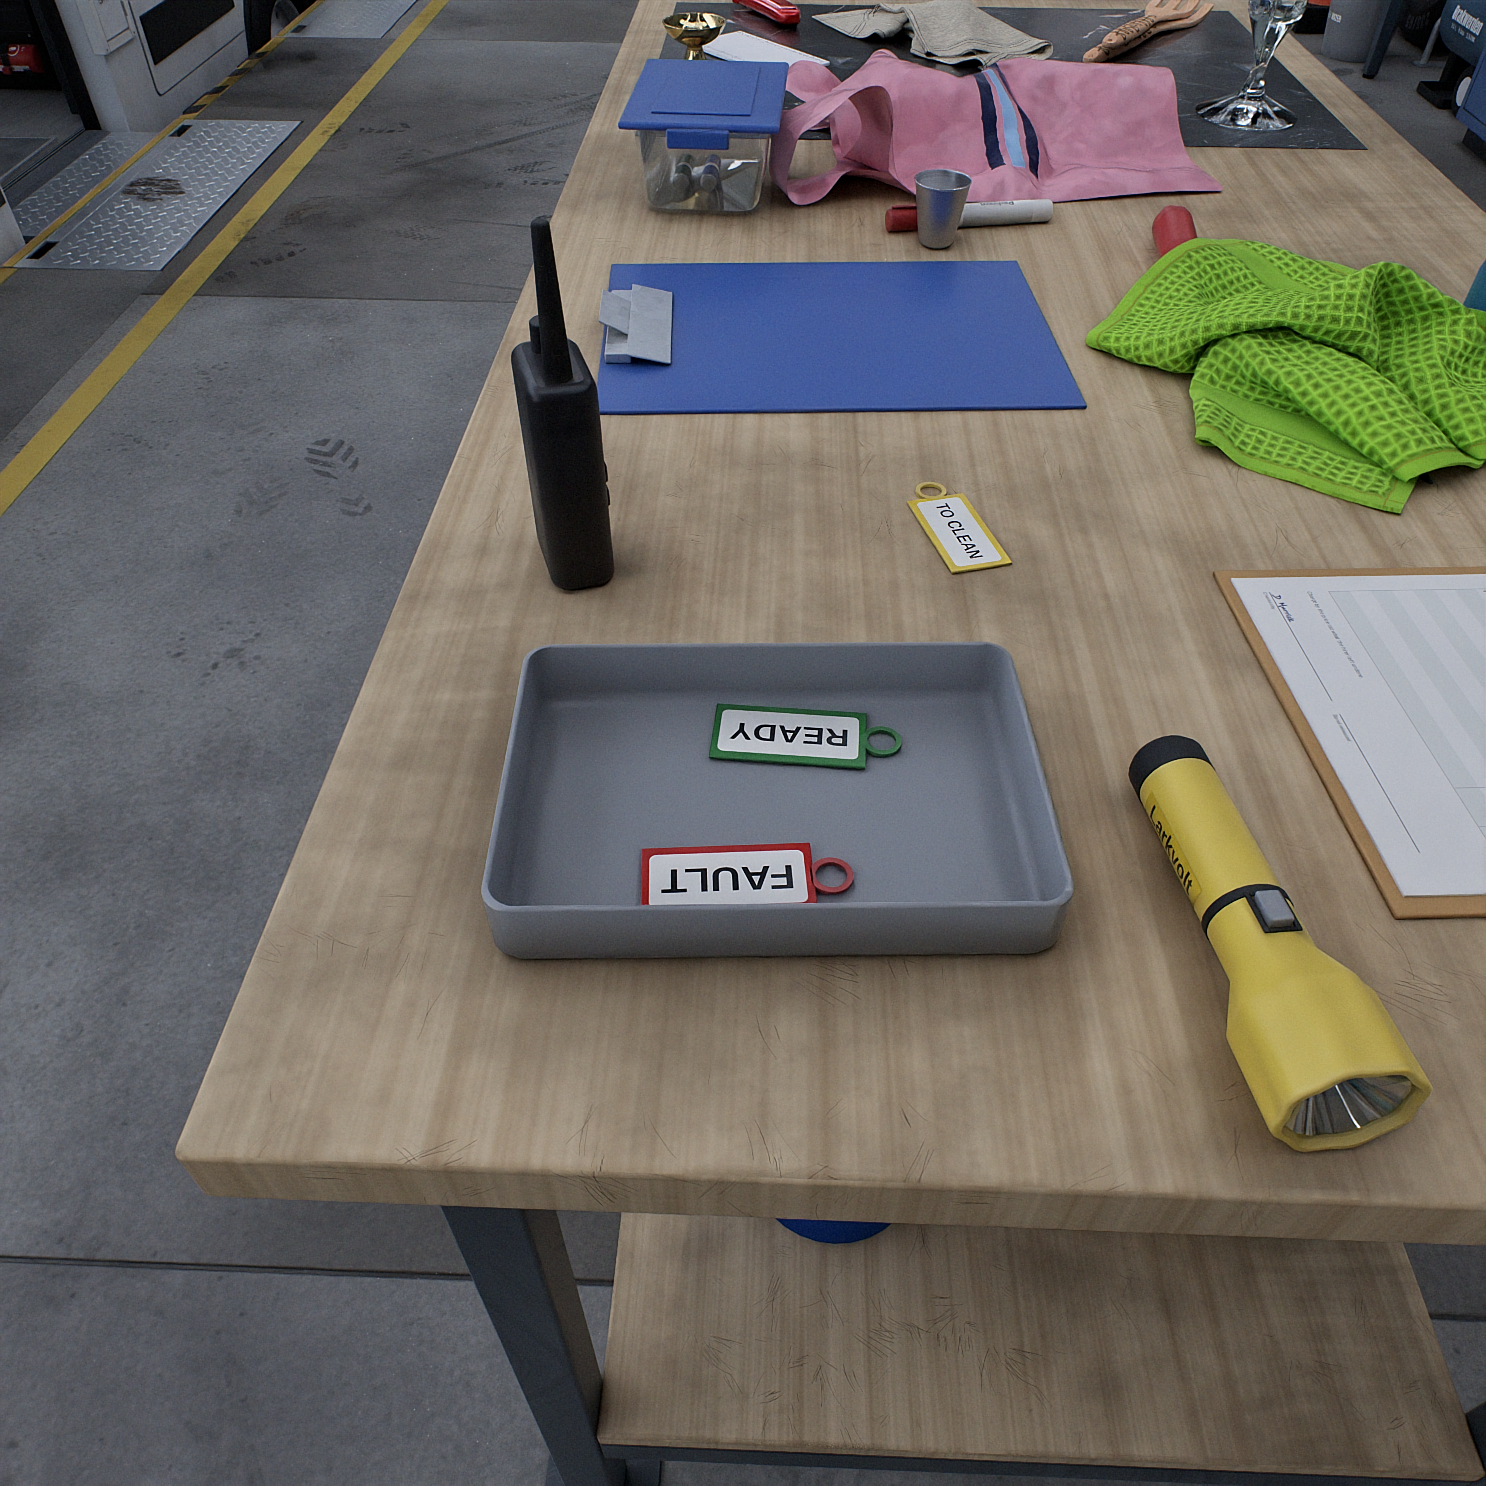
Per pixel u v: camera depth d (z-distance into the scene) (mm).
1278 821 492
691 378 759
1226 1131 393
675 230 942
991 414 734
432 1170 385
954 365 774
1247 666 563
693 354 783
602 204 981
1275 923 405
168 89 3720
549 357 517
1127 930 451
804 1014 424
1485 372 736
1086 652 570
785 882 460
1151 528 646
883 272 879
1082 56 1300
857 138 1042
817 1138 390
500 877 442
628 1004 427
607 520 580
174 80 3754
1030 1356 842
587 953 433
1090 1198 382
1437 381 711
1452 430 700
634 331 789
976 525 643
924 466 690
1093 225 955
